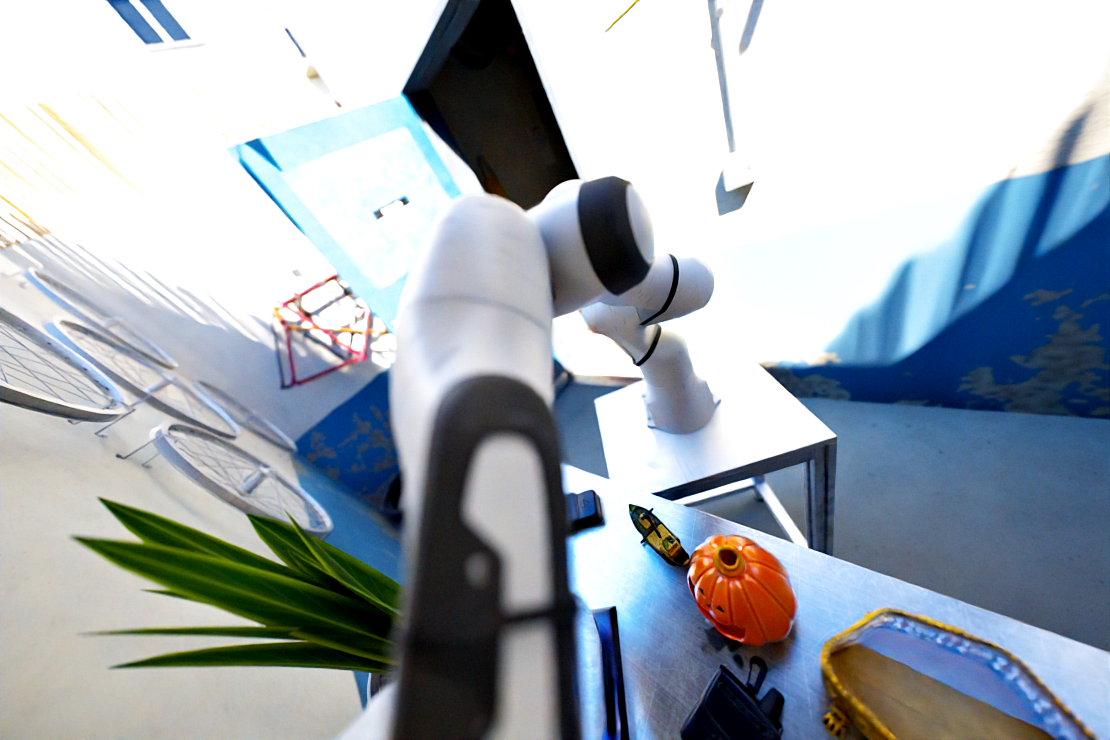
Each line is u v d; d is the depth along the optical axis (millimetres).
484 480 115
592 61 1070
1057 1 605
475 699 88
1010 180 773
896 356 1178
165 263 1729
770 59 851
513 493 117
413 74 1506
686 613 419
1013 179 770
